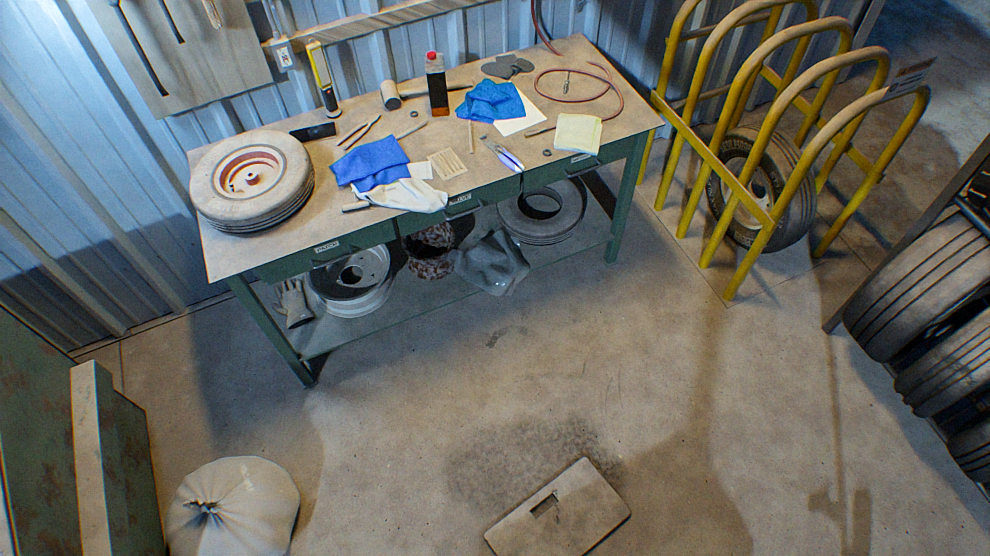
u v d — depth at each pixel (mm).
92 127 1772
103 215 2035
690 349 2499
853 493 2131
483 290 2440
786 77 2508
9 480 1292
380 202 1777
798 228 2395
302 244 1715
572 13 2283
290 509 2019
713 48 2118
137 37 1579
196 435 2294
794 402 2351
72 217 1991
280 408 2363
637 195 2997
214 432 2302
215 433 2300
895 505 2096
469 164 1891
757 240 2258
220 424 2322
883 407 2326
